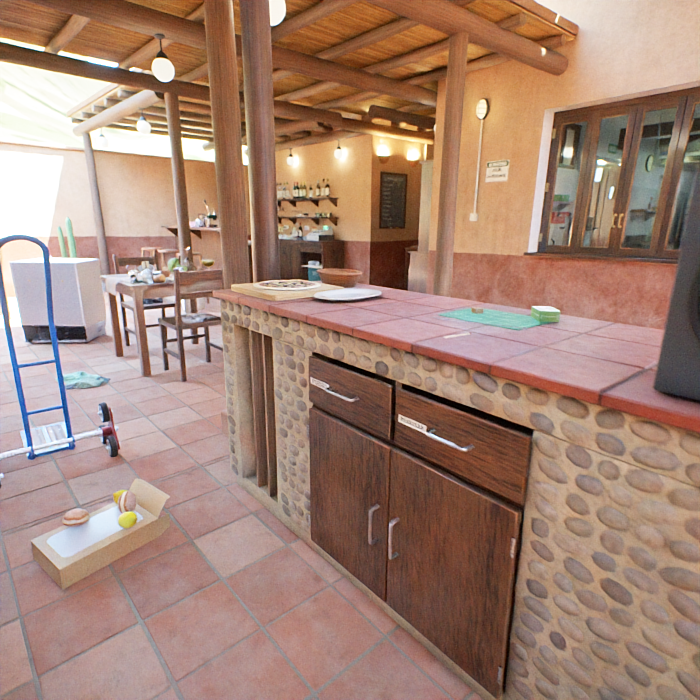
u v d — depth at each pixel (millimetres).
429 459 1264
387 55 4559
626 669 972
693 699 891
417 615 1403
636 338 1303
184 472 2449
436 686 1356
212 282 4089
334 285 2210
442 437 1215
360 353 1430
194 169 8957
